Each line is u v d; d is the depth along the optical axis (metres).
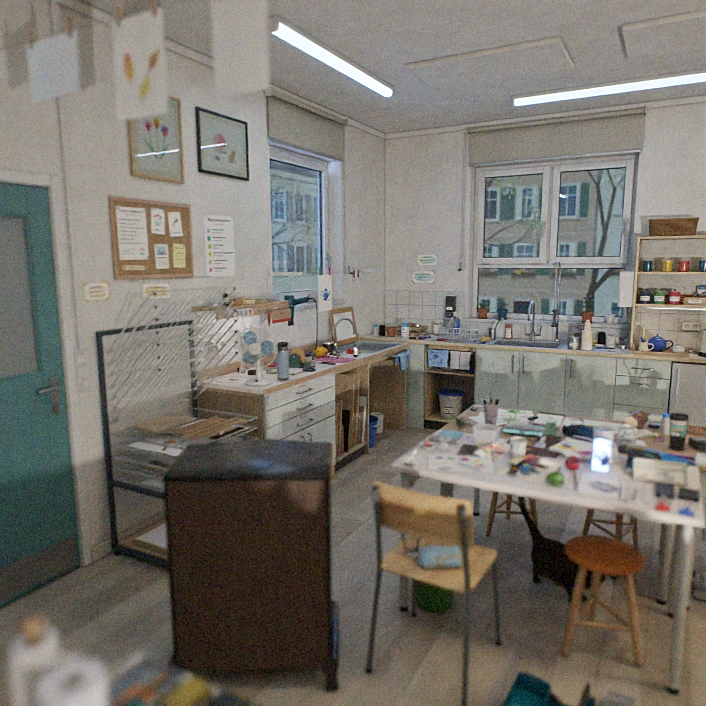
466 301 5.951
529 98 4.655
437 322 6.084
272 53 3.725
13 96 2.711
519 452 2.724
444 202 5.914
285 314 4.324
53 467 3.031
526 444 2.935
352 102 4.892
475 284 6.022
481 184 5.823
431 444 2.905
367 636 2.610
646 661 2.437
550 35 3.454
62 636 2.624
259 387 3.694
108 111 3.164
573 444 2.886
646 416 3.163
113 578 3.102
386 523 2.302
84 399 3.160
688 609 2.786
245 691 2.281
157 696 1.253
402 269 6.241
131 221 3.335
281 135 4.513
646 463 2.543
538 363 5.144
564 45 3.617
